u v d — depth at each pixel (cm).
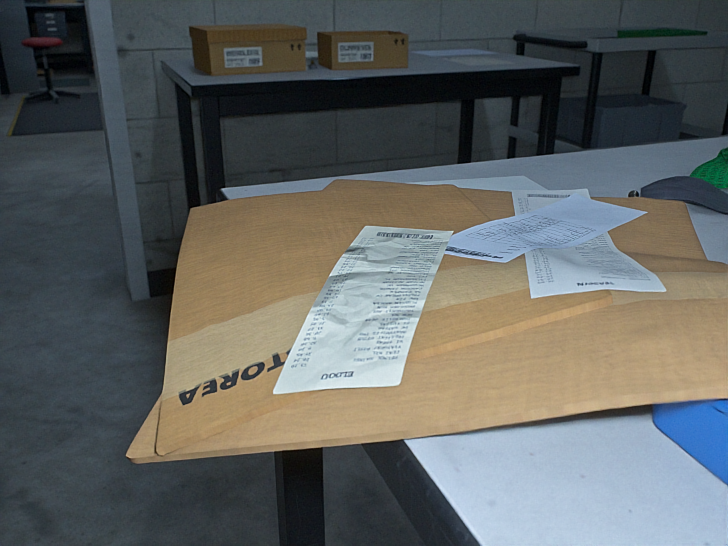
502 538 21.9
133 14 205.7
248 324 36.0
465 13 245.1
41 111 580.3
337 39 183.5
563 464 25.2
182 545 134.7
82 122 534.7
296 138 238.8
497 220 47.4
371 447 29.3
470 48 248.1
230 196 56.6
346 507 144.4
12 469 155.6
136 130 218.2
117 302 236.5
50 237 296.5
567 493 23.8
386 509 143.9
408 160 258.3
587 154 70.5
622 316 29.1
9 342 210.3
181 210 233.1
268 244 44.0
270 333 34.7
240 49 176.4
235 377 32.5
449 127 259.7
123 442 164.8
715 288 30.7
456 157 265.6
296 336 33.7
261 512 143.1
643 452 25.9
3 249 283.2
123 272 260.9
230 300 38.6
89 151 446.2
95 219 318.9
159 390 185.7
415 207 50.6
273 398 30.2
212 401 31.6
